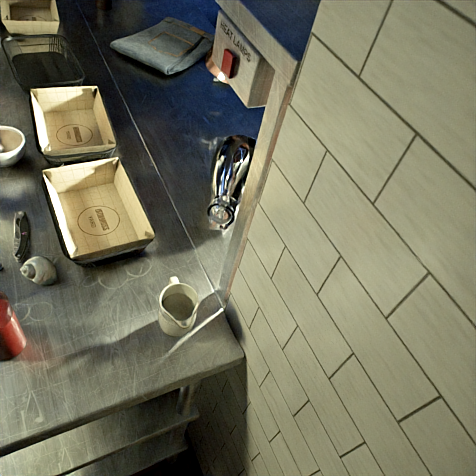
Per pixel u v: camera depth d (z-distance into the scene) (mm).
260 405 739
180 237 885
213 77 1324
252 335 698
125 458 1214
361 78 350
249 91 511
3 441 589
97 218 870
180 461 1458
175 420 997
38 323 708
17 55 1192
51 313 724
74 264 795
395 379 397
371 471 469
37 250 799
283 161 489
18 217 826
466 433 334
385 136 341
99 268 800
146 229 827
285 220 515
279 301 580
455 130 284
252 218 624
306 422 589
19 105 1060
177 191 971
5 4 1317
